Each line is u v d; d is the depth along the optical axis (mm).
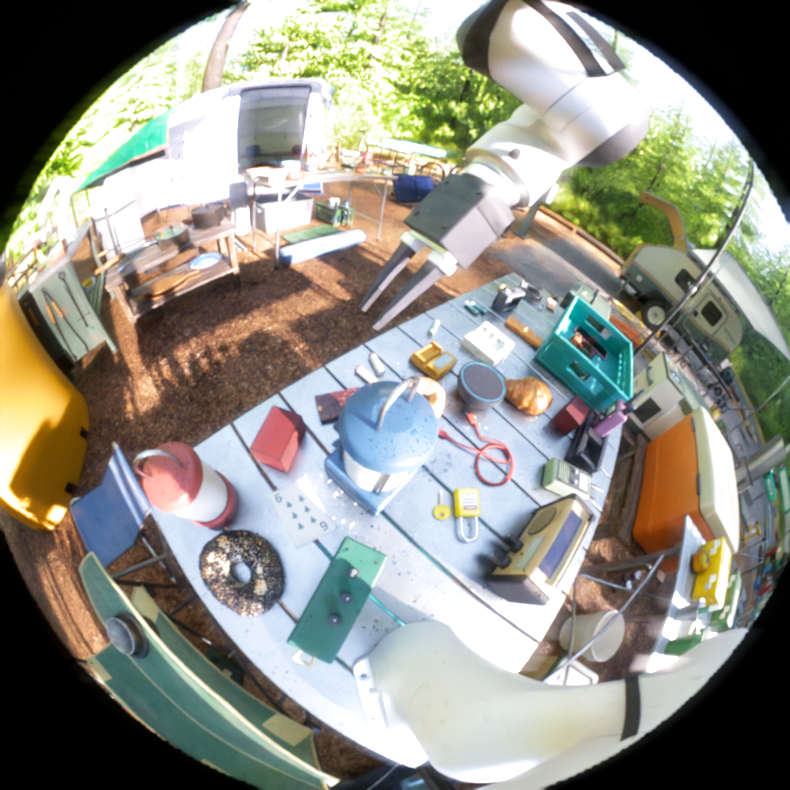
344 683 201
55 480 450
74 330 731
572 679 473
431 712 98
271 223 2103
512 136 155
